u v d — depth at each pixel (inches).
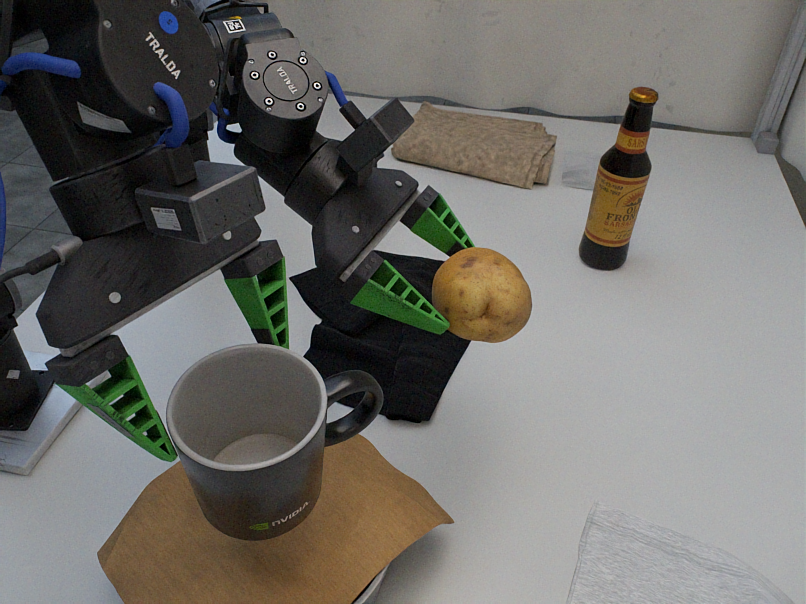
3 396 25.87
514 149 42.73
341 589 19.50
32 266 13.17
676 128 119.81
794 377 29.82
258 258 16.63
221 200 12.50
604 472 25.76
